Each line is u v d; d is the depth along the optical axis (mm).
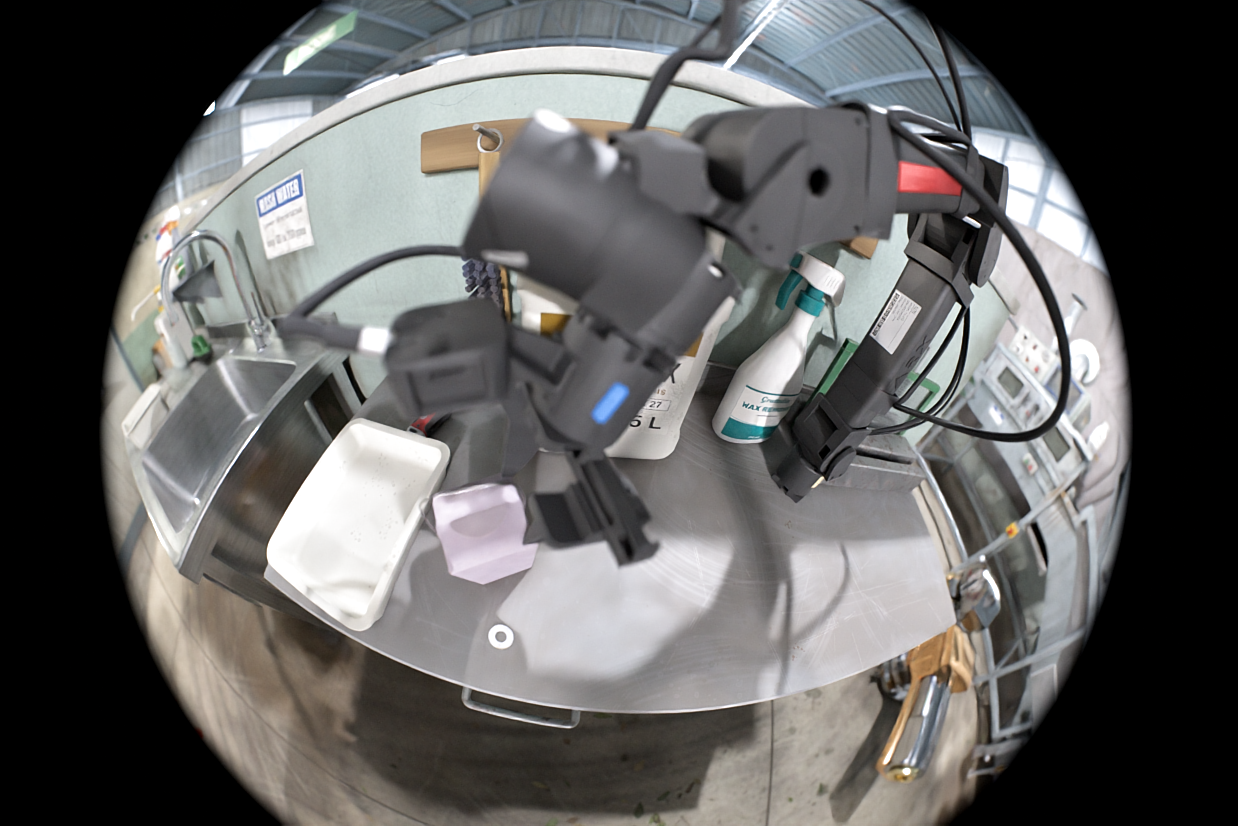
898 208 82
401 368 79
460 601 223
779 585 274
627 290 100
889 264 282
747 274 348
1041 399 525
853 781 378
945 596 248
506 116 213
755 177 72
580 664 206
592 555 279
